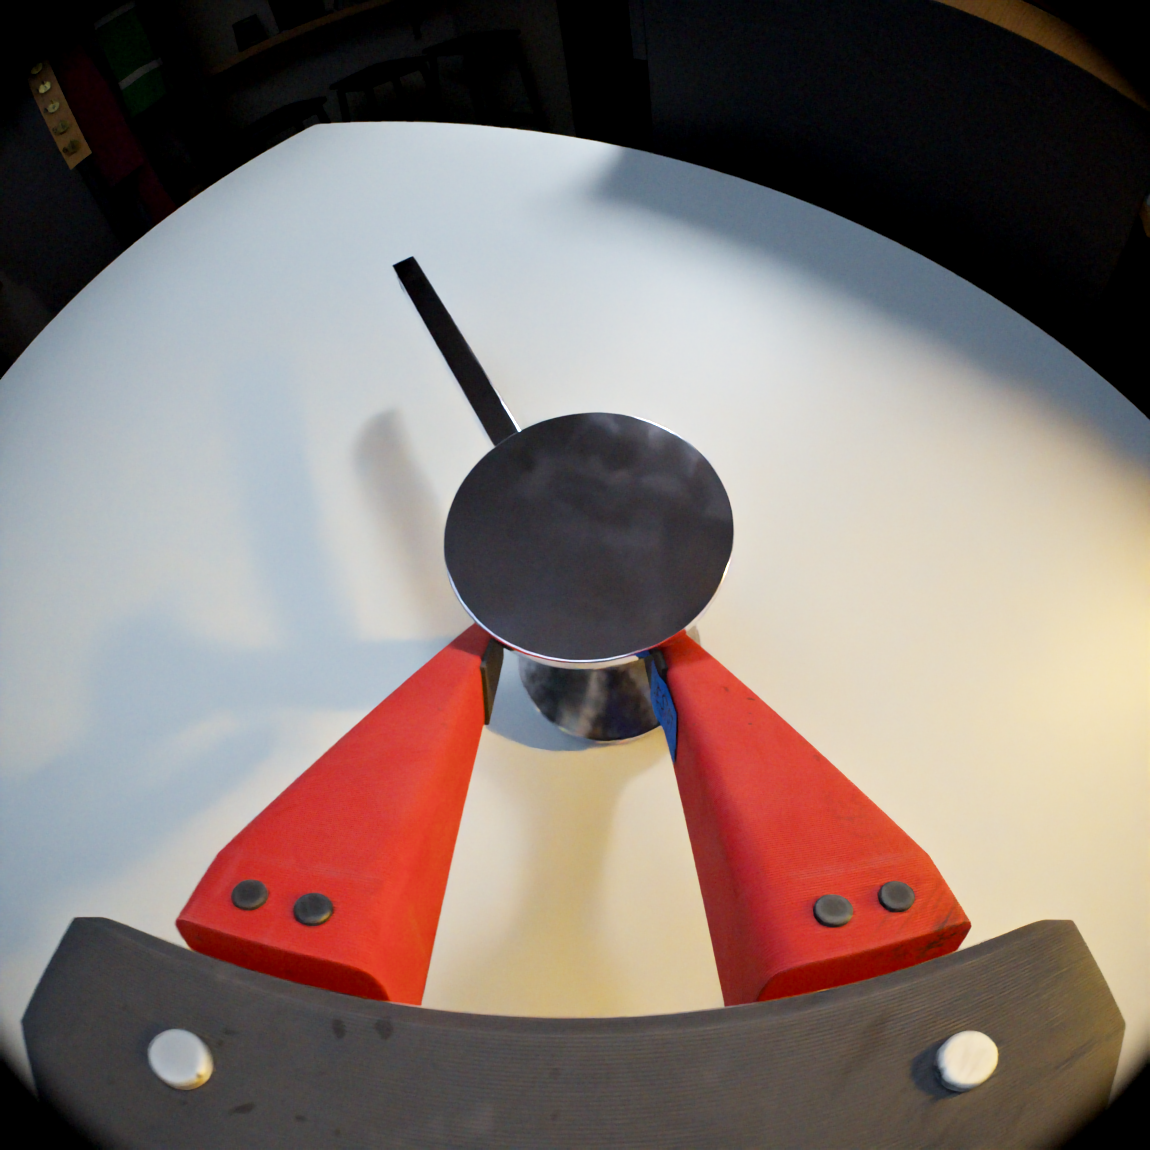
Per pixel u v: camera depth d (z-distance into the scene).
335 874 0.052
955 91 0.209
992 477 0.217
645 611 0.110
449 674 0.104
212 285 0.397
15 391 0.442
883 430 0.235
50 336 0.492
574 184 0.375
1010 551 0.200
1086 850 0.137
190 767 0.198
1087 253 0.224
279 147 0.638
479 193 0.387
